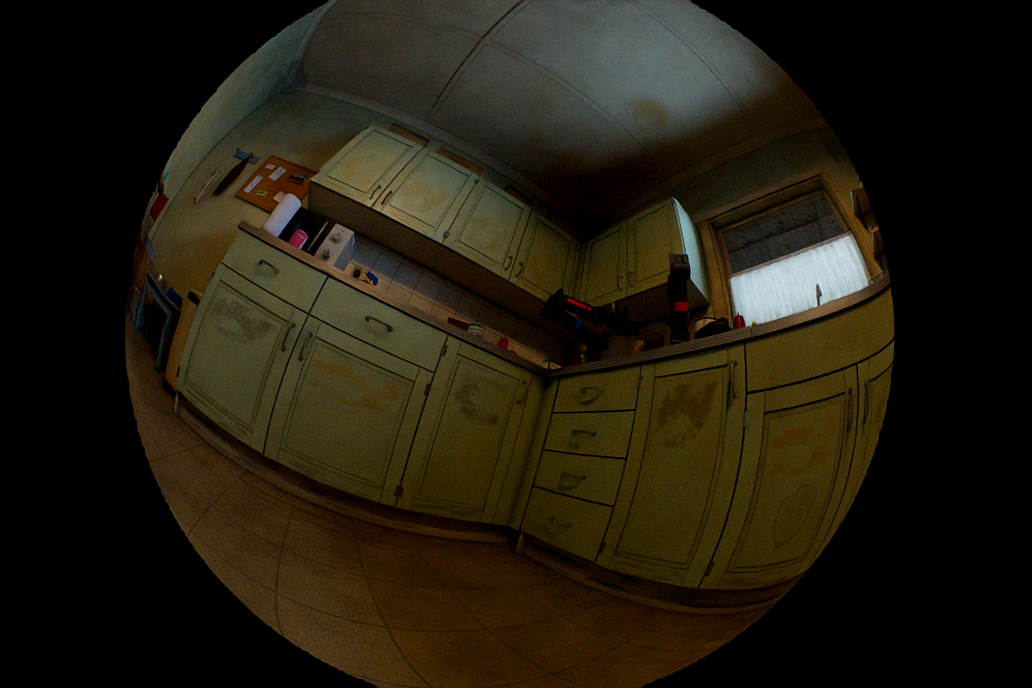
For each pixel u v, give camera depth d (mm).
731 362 626
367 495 838
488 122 1931
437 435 1049
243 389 665
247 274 732
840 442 214
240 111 779
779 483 355
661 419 792
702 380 722
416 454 984
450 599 466
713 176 1561
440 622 336
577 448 1028
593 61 1172
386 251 1686
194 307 664
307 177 1413
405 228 1477
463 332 1193
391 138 1497
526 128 1927
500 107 1766
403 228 1480
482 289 1904
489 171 2316
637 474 761
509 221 1857
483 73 1458
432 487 981
